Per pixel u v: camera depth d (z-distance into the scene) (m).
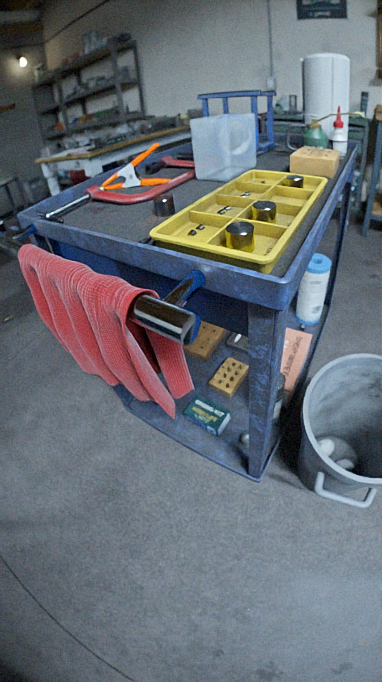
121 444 0.815
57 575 0.395
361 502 0.378
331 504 0.608
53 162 1.804
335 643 0.233
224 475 0.726
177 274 0.250
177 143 2.842
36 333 1.278
